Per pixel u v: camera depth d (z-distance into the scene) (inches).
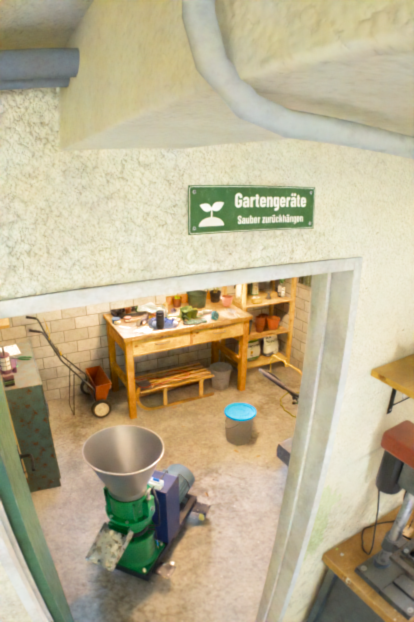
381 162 35.54
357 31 4.02
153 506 79.23
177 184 27.72
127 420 153.18
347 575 49.69
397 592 43.88
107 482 72.55
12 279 24.77
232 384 179.48
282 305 194.69
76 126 18.64
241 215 30.35
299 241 33.85
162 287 29.50
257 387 176.54
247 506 110.17
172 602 79.49
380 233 38.17
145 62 10.02
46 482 114.53
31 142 22.68
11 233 23.89
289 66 5.45
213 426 149.52
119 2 11.21
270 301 179.28
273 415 155.46
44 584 41.03
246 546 95.84
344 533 56.01
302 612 62.32
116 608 77.18
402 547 45.37
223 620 74.36
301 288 180.10
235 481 120.75
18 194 23.39
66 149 22.67
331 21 4.33
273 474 123.08
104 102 13.91
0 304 24.78
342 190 34.35
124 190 26.24
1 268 24.24
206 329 156.13
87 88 16.00
